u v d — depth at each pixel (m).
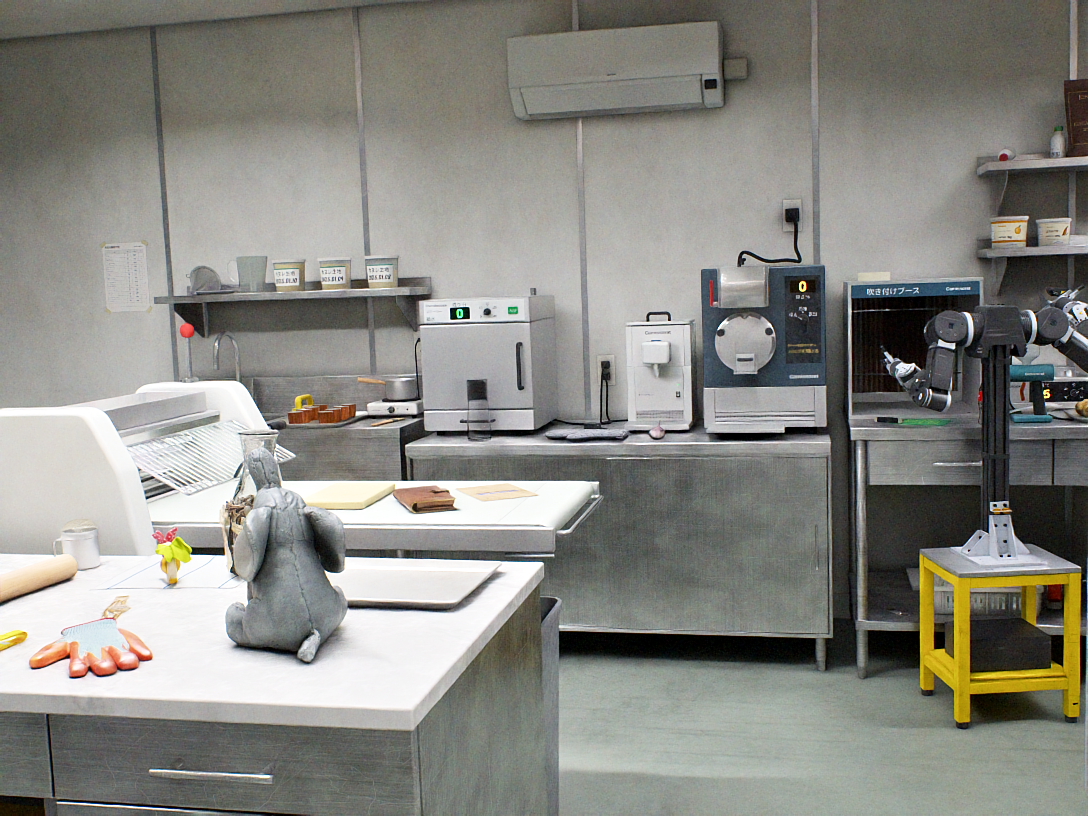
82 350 5.255
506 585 1.990
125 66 5.061
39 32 5.057
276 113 4.940
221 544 2.471
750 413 4.130
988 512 3.587
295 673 1.569
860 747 3.391
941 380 3.478
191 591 2.028
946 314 3.507
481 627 1.750
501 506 2.544
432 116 4.801
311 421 4.640
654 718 3.675
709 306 4.114
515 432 4.471
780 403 4.100
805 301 4.043
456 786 1.631
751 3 4.490
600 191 4.690
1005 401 3.553
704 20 4.533
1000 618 3.911
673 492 4.055
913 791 3.092
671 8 4.554
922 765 3.252
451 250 4.846
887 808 2.999
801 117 4.497
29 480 2.462
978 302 3.988
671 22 4.560
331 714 1.445
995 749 3.343
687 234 4.636
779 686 3.920
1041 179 4.342
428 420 4.410
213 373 5.132
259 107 4.953
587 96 4.475
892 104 4.423
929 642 3.759
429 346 4.378
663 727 3.598
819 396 4.069
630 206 4.671
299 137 4.931
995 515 3.577
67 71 5.121
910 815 2.956
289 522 1.679
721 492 4.020
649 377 4.398
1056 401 4.101
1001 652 3.539
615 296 4.723
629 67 4.388
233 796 1.521
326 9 4.834
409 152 4.838
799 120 4.500
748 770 3.261
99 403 2.833
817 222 4.525
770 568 4.013
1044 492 4.460
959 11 4.338
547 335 4.574
